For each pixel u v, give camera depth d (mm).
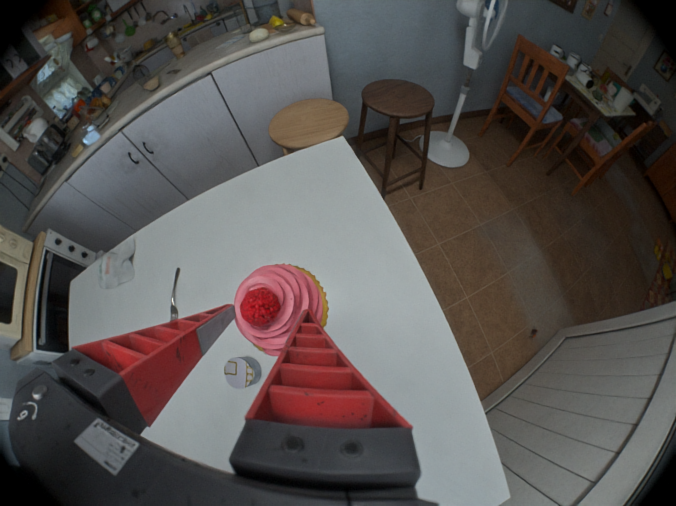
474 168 1387
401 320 427
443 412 352
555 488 202
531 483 272
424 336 411
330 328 434
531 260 1118
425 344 406
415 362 395
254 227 531
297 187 562
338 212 524
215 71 638
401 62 1014
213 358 426
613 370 365
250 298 105
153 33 1290
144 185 912
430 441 332
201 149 927
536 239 1161
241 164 1125
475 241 1198
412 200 1327
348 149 596
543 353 860
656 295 794
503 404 745
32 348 327
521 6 617
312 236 508
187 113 735
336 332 430
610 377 356
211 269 502
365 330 427
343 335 427
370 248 486
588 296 972
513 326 1003
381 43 879
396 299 443
